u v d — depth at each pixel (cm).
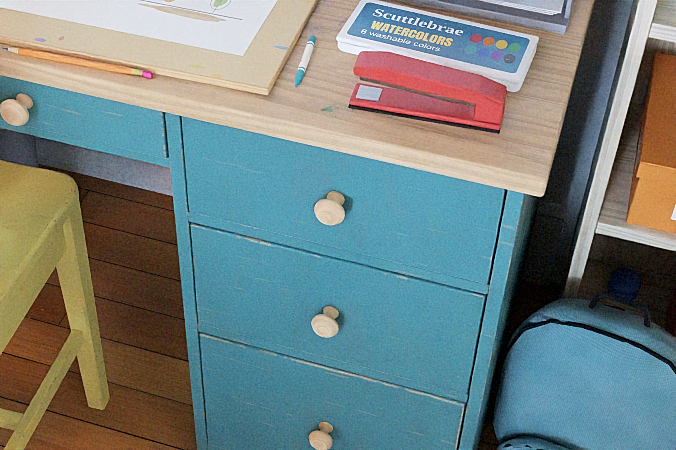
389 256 123.4
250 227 127.5
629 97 133.8
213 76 116.2
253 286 134.0
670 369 142.4
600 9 160.6
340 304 131.4
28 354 183.2
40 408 152.2
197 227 130.0
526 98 116.8
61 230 146.3
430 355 132.6
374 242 122.6
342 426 147.8
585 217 148.3
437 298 125.6
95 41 120.1
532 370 150.7
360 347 135.6
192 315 141.9
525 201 119.6
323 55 121.2
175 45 120.1
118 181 214.8
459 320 126.9
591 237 150.3
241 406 151.9
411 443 145.6
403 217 118.8
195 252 133.1
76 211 147.5
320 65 119.9
